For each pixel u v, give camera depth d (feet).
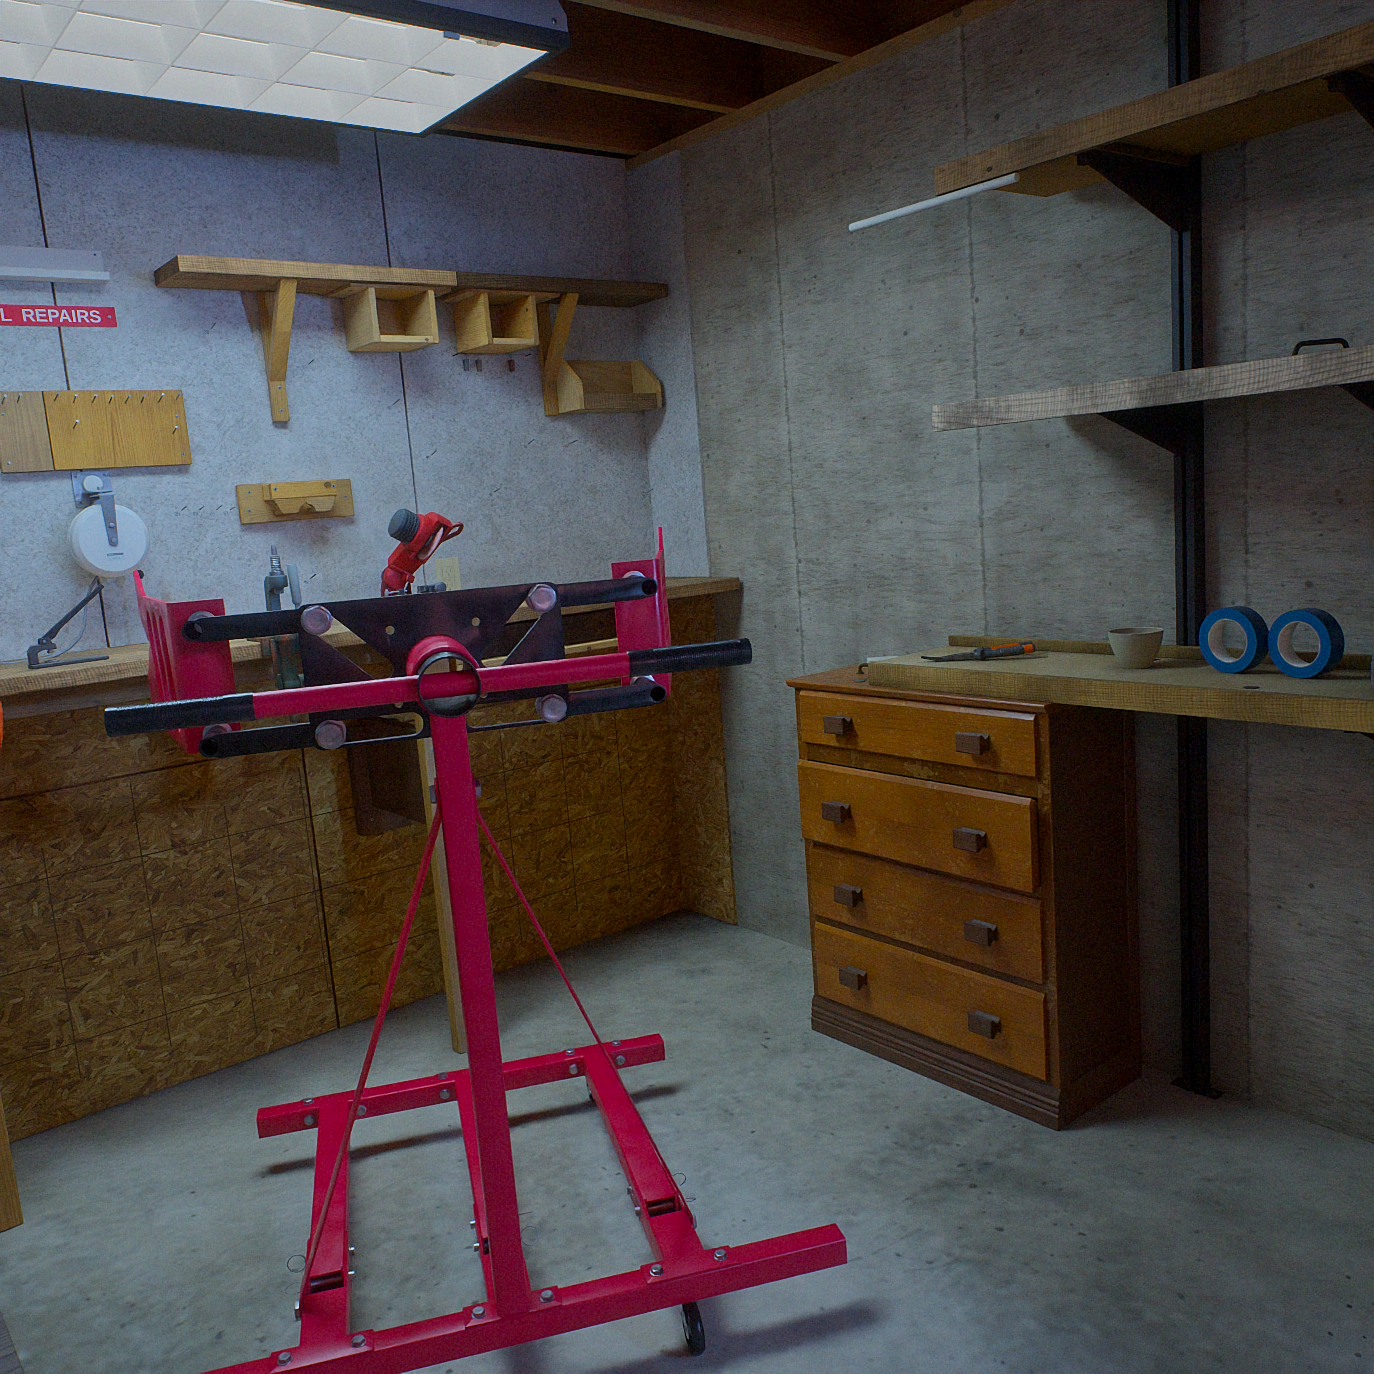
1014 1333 6.049
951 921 8.299
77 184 8.615
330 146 9.738
